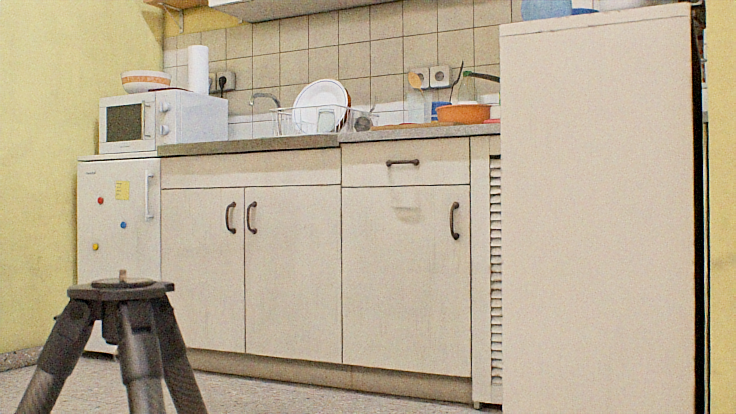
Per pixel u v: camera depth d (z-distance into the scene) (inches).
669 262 31.76
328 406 87.30
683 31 31.54
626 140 32.65
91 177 115.07
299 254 96.12
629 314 32.53
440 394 89.39
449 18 111.02
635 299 32.42
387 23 115.94
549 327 34.22
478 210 84.63
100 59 124.27
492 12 107.82
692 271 31.32
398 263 89.38
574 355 33.66
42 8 113.53
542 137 34.44
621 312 32.70
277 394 93.15
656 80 32.06
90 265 115.06
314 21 122.37
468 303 85.12
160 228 108.16
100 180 114.11
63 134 117.14
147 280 31.10
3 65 107.23
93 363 112.24
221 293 102.16
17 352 108.33
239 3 116.07
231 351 101.29
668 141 31.81
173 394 34.04
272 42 126.34
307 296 95.49
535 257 34.56
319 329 94.60
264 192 98.82
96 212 114.48
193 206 104.64
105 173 113.60
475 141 84.85
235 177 101.14
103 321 30.61
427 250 87.59
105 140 119.35
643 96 32.31
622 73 32.74
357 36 118.48
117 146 118.04
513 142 35.10
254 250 99.54
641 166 32.34
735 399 29.94
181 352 33.45
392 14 115.54
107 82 125.67
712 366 30.37
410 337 88.55
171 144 105.70
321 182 94.60
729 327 30.08
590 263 33.36
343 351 92.91
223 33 131.41
